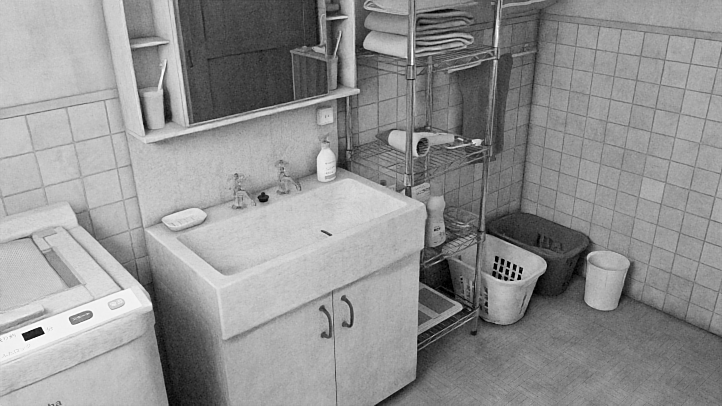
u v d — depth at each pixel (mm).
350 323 2009
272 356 1881
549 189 3244
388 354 2264
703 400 2411
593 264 3036
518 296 2777
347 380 2156
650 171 2795
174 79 1784
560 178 3173
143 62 1805
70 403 1278
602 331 2818
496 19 2224
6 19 1556
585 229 3145
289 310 1867
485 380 2535
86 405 1304
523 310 2885
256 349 1829
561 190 3189
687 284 2815
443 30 2144
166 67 1803
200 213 2019
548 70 3046
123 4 1718
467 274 2874
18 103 1634
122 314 1303
